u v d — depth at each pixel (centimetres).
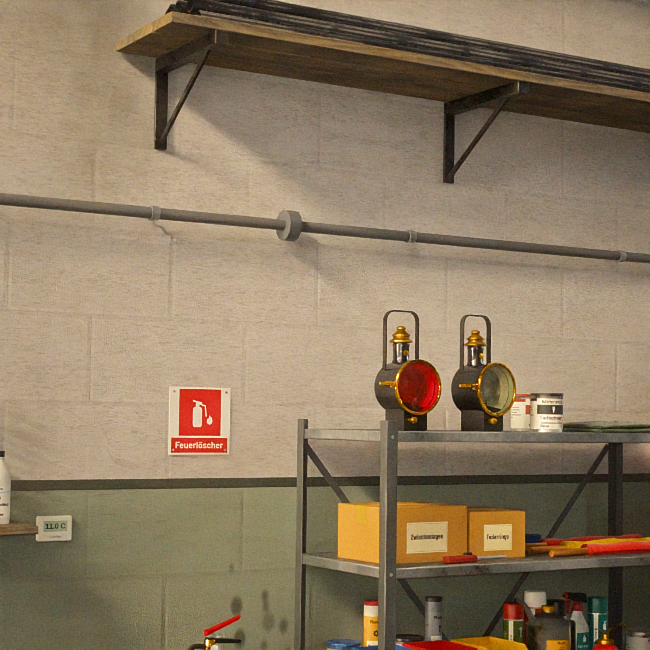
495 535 433.7
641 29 530.4
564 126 509.0
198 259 432.4
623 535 482.2
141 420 420.4
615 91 469.2
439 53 443.4
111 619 412.6
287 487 444.4
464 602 476.9
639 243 524.8
